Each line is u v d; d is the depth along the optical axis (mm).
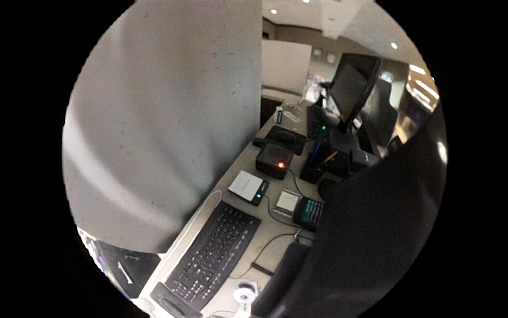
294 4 1097
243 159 543
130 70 91
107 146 100
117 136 119
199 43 196
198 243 289
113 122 102
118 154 130
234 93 417
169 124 236
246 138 695
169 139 255
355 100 364
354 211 121
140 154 182
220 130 453
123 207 136
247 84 485
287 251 287
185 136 292
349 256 75
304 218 333
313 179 436
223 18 183
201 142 361
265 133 666
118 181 132
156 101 181
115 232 97
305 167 418
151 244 224
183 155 316
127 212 146
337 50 2984
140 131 166
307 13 1449
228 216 353
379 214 76
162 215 275
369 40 1197
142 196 204
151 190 234
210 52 241
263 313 117
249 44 358
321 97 858
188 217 428
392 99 1818
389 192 77
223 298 164
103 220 70
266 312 120
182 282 171
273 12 1866
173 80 189
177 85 204
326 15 950
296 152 570
